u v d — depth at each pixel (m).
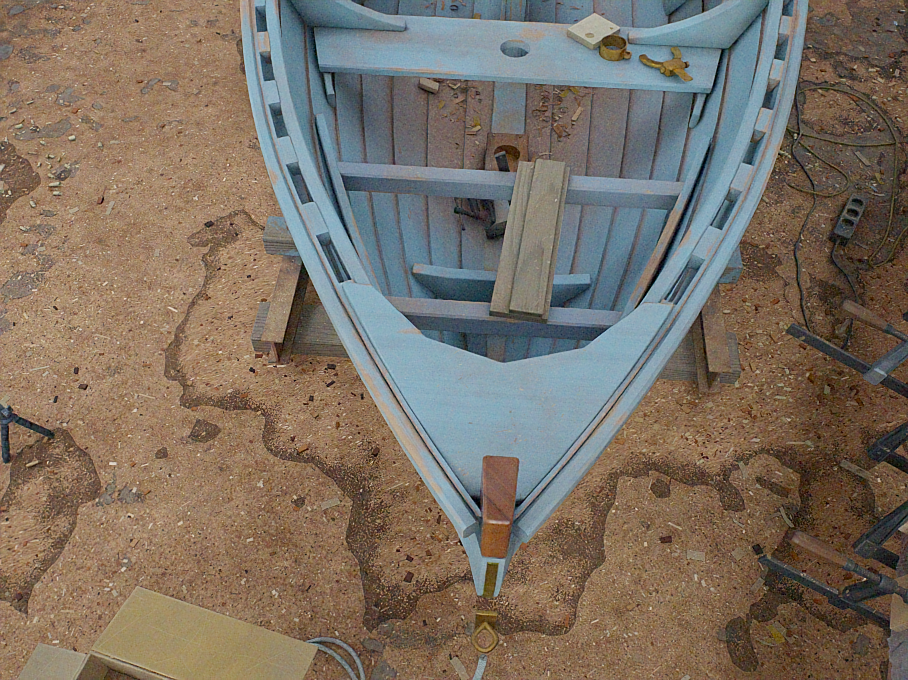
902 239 2.722
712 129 1.833
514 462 0.946
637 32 2.058
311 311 2.414
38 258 2.629
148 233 2.698
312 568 2.043
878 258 2.671
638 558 2.068
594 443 1.058
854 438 2.269
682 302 1.224
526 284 1.486
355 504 2.145
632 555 2.072
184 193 2.809
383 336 1.156
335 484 2.178
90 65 3.217
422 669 1.905
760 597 2.014
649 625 1.971
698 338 2.361
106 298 2.537
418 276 1.866
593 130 2.396
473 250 2.151
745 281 2.588
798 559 2.066
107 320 2.487
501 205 2.274
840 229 2.685
